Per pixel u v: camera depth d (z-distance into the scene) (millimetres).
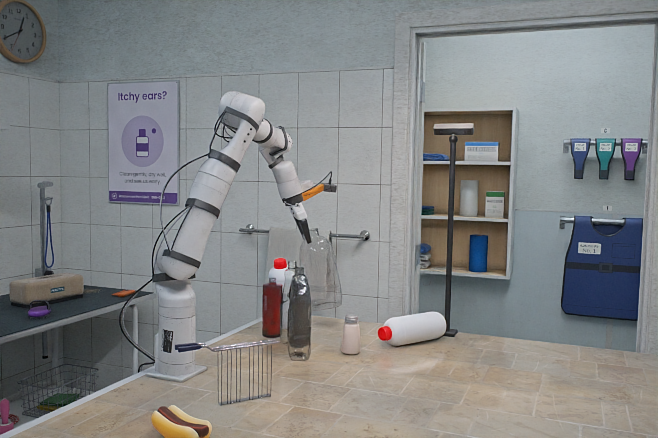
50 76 3218
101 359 3293
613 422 1306
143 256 3150
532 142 3783
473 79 3884
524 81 3776
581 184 3699
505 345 1878
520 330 3881
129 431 1218
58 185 3300
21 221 3084
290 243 2749
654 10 2249
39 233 3194
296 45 2774
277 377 1551
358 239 2727
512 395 1454
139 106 3081
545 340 3831
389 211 2668
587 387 1519
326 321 2137
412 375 1585
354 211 2726
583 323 3745
